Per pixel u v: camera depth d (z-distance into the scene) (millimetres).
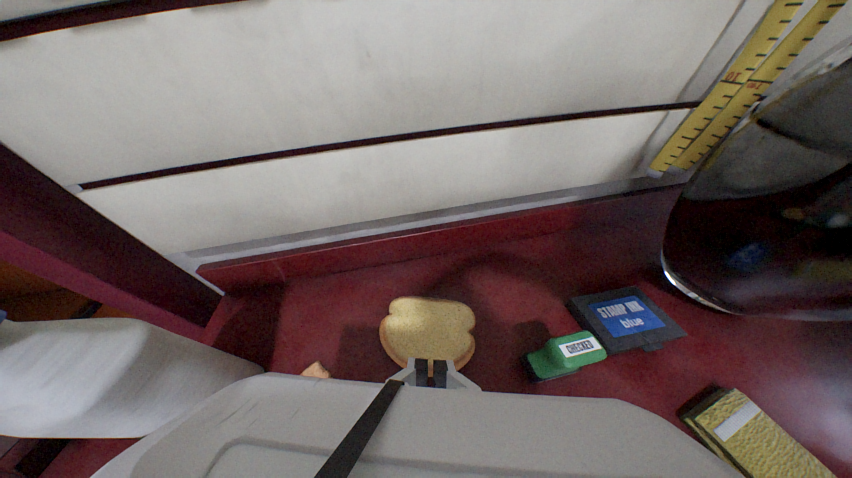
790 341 199
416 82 158
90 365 101
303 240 282
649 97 197
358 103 161
